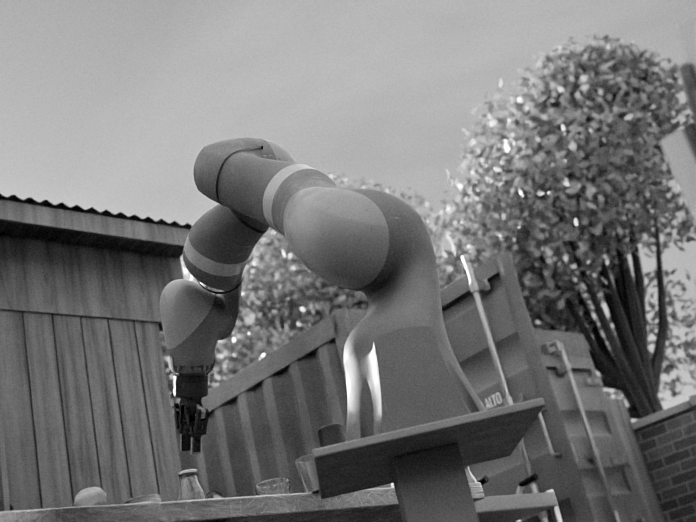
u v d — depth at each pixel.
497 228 10.457
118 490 4.368
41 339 4.447
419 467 1.461
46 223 4.411
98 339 4.648
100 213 4.641
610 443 7.045
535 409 1.390
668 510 7.210
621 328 10.268
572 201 9.156
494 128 9.616
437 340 1.526
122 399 4.590
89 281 4.749
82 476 4.283
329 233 1.552
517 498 2.782
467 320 5.139
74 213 4.538
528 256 9.772
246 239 2.023
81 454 4.326
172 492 4.546
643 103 10.110
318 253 1.564
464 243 9.743
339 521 2.172
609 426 7.141
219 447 6.646
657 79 10.849
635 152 9.578
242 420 6.468
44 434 4.252
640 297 10.766
